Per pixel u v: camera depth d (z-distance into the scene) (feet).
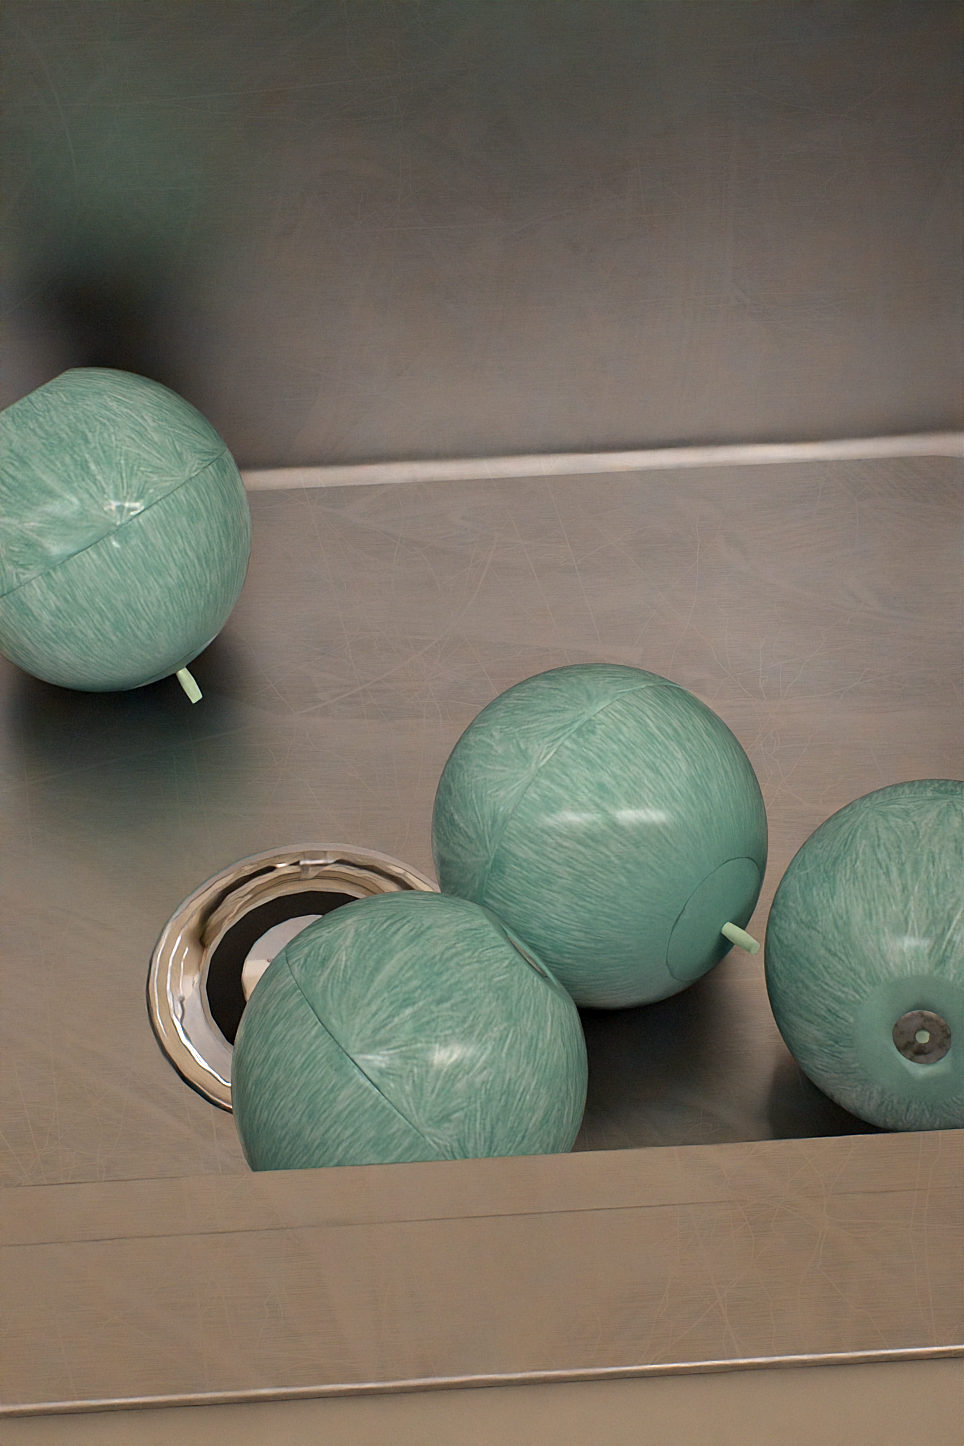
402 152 2.573
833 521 2.804
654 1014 2.467
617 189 2.618
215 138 2.548
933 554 2.778
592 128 2.567
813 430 2.850
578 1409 1.573
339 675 2.691
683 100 2.552
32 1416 1.571
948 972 2.205
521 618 2.732
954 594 2.748
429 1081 2.143
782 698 2.673
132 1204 1.639
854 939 2.231
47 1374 1.575
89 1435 1.564
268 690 2.681
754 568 2.768
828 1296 1.602
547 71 2.520
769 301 2.726
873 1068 2.245
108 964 2.499
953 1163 1.653
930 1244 1.621
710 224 2.654
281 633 2.722
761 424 2.839
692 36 2.503
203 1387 1.570
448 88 2.526
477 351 2.747
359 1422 1.568
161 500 2.507
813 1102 2.414
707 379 2.792
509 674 2.691
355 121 2.545
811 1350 1.582
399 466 2.841
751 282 2.708
